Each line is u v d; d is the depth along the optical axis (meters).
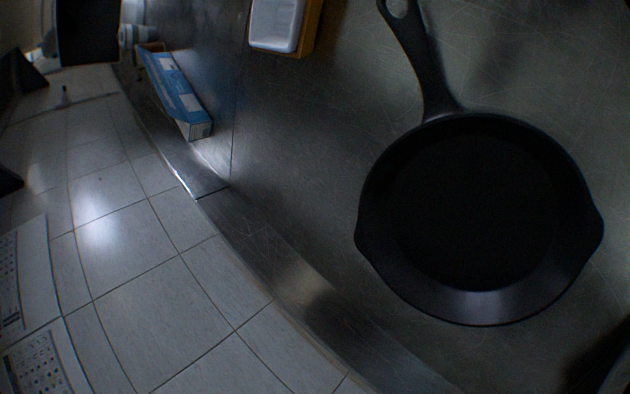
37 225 0.300
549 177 0.139
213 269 0.413
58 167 0.436
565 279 0.122
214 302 0.365
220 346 0.312
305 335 0.365
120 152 0.567
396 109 0.223
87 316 0.252
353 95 0.249
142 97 0.791
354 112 0.258
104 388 0.186
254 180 0.460
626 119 0.069
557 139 0.128
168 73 0.484
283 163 0.378
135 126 0.688
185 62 0.490
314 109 0.294
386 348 0.344
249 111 0.387
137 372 0.230
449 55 0.167
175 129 0.671
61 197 0.382
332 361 0.342
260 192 0.462
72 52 0.505
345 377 0.324
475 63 0.155
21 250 0.244
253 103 0.372
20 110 0.528
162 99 0.396
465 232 0.216
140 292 0.327
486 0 0.122
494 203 0.185
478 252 0.211
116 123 0.669
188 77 0.504
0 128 0.368
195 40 0.425
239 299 0.385
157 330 0.293
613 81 0.069
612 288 0.100
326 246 0.386
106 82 0.922
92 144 0.550
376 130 0.248
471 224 0.209
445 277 0.246
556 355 0.157
